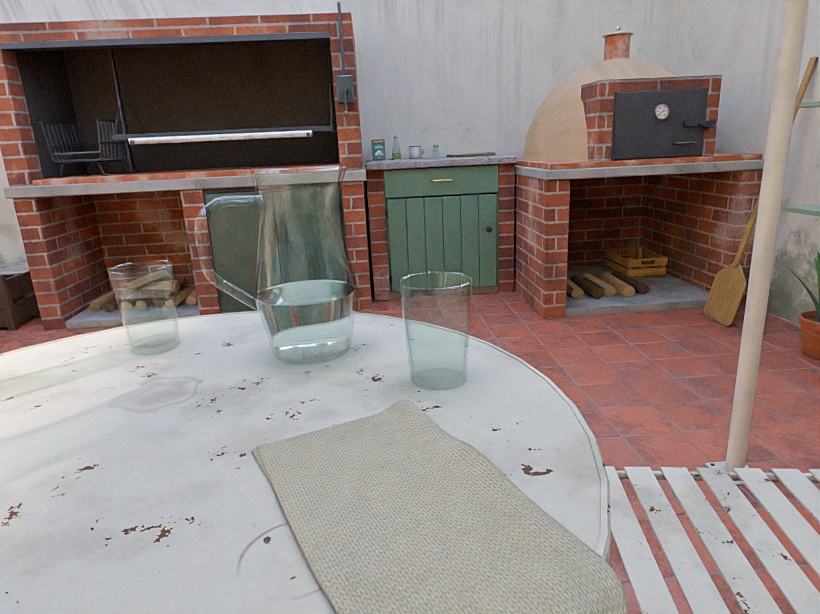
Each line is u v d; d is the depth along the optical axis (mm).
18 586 318
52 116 3235
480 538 336
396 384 562
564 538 328
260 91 3543
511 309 3233
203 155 3622
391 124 3783
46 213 3123
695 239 3343
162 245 3765
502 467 412
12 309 3253
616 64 3040
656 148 2823
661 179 3688
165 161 3613
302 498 381
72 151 3311
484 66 3728
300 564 325
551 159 3098
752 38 2951
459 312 3217
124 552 342
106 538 355
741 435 1541
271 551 337
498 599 290
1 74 2849
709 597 642
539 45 3719
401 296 3561
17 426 510
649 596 647
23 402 560
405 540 337
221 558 333
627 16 3712
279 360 640
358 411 509
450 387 549
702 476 868
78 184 3003
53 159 3095
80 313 3391
